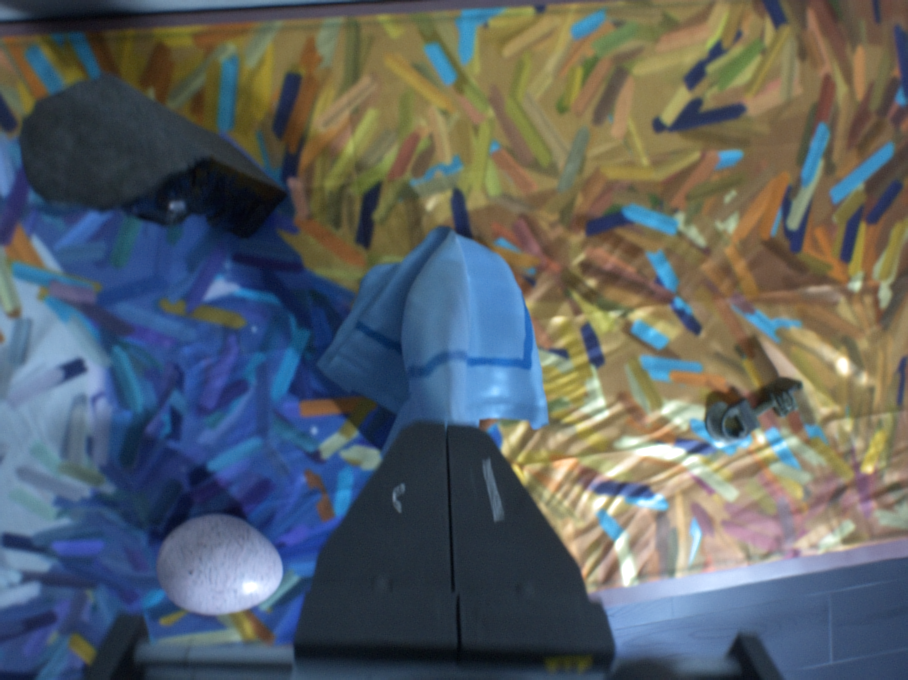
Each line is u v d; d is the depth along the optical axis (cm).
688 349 40.5
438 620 11.6
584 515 40.9
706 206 39.6
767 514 42.6
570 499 40.7
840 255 41.1
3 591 36.8
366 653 11.2
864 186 40.8
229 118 35.5
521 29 36.9
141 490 37.2
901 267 41.8
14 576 36.8
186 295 36.3
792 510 42.8
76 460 36.5
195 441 37.2
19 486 36.3
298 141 36.1
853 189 40.7
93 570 37.3
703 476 41.7
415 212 37.4
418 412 24.7
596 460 40.6
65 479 36.6
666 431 41.0
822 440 42.5
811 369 41.8
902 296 42.1
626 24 37.7
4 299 35.0
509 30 36.9
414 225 37.4
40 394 35.9
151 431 36.9
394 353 37.6
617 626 126.3
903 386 42.8
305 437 38.0
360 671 11.2
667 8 37.9
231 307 36.6
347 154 36.5
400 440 17.8
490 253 37.2
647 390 40.5
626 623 126.5
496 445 18.1
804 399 42.0
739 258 40.3
